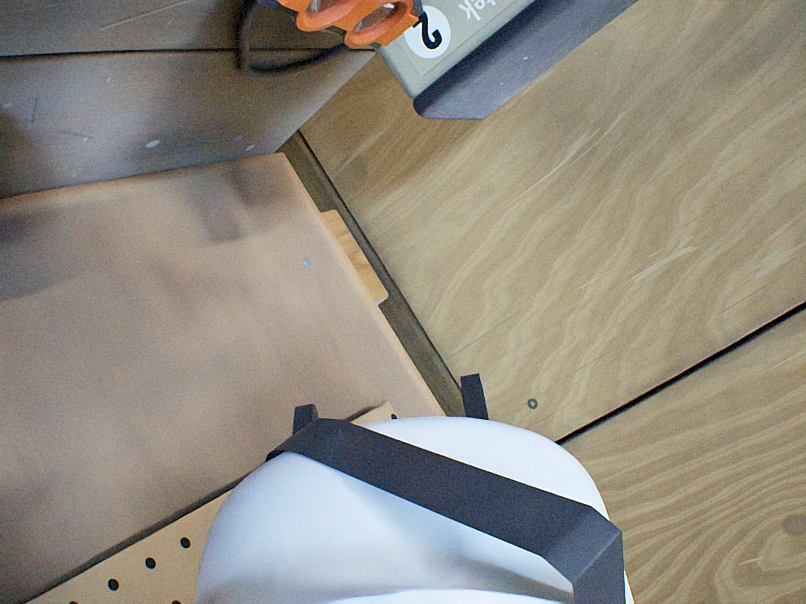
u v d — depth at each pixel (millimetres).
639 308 639
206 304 573
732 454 623
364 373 648
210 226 613
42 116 448
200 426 519
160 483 479
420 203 719
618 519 686
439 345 741
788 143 554
